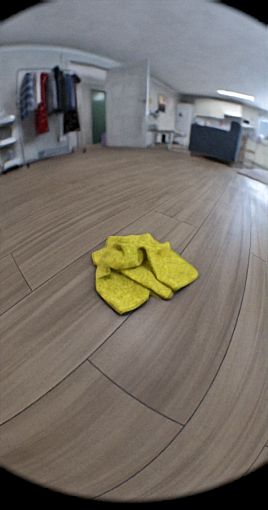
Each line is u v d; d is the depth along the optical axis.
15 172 1.496
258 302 0.263
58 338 0.219
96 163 1.348
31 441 0.060
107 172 1.035
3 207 0.642
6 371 0.148
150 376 0.178
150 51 1.371
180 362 0.193
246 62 0.831
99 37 0.878
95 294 0.296
